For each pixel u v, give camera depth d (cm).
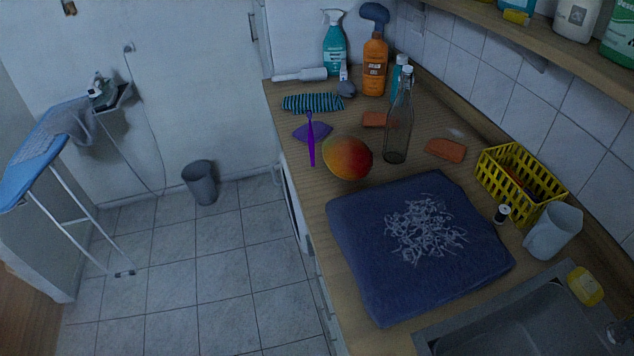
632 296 41.1
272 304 139.6
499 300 47.4
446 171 73.9
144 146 171.3
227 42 145.0
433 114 94.0
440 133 86.1
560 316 47.6
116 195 189.1
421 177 65.3
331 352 120.7
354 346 45.0
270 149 199.7
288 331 129.1
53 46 116.4
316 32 112.8
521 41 41.1
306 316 134.2
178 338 126.9
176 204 193.1
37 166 88.7
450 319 46.3
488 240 51.1
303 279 149.1
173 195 199.6
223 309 138.3
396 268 49.4
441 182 62.8
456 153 76.4
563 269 49.5
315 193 71.3
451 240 52.3
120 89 135.3
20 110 123.7
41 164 89.6
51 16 107.2
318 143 85.6
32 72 119.9
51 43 115.1
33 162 90.9
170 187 197.2
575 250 52.4
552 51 35.9
